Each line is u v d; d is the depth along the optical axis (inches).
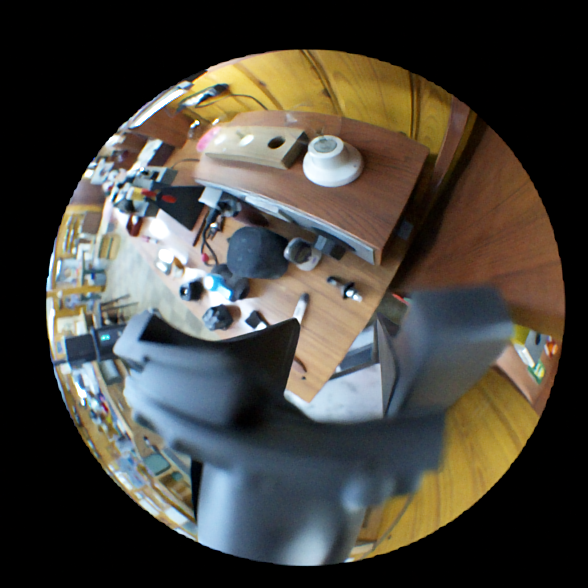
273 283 19.34
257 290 19.93
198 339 2.70
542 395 7.35
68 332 103.14
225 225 20.66
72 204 57.26
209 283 16.61
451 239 6.33
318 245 13.39
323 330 18.23
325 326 18.14
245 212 14.48
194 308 23.02
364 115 12.07
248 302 20.37
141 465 77.43
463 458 19.50
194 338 2.62
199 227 21.12
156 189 13.49
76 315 134.52
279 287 19.18
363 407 19.57
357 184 9.37
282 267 16.79
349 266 17.07
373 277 16.52
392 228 9.12
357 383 19.61
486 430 19.03
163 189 14.28
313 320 18.43
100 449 50.85
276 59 4.80
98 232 125.92
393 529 15.18
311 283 18.21
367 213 9.41
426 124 8.61
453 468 19.77
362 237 9.63
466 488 11.51
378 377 18.90
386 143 8.42
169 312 68.71
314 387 18.95
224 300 21.33
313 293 18.23
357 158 8.65
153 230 25.85
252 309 20.28
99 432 64.33
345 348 17.75
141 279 76.19
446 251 6.49
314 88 9.76
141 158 23.63
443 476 20.34
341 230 10.01
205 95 9.83
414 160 8.08
